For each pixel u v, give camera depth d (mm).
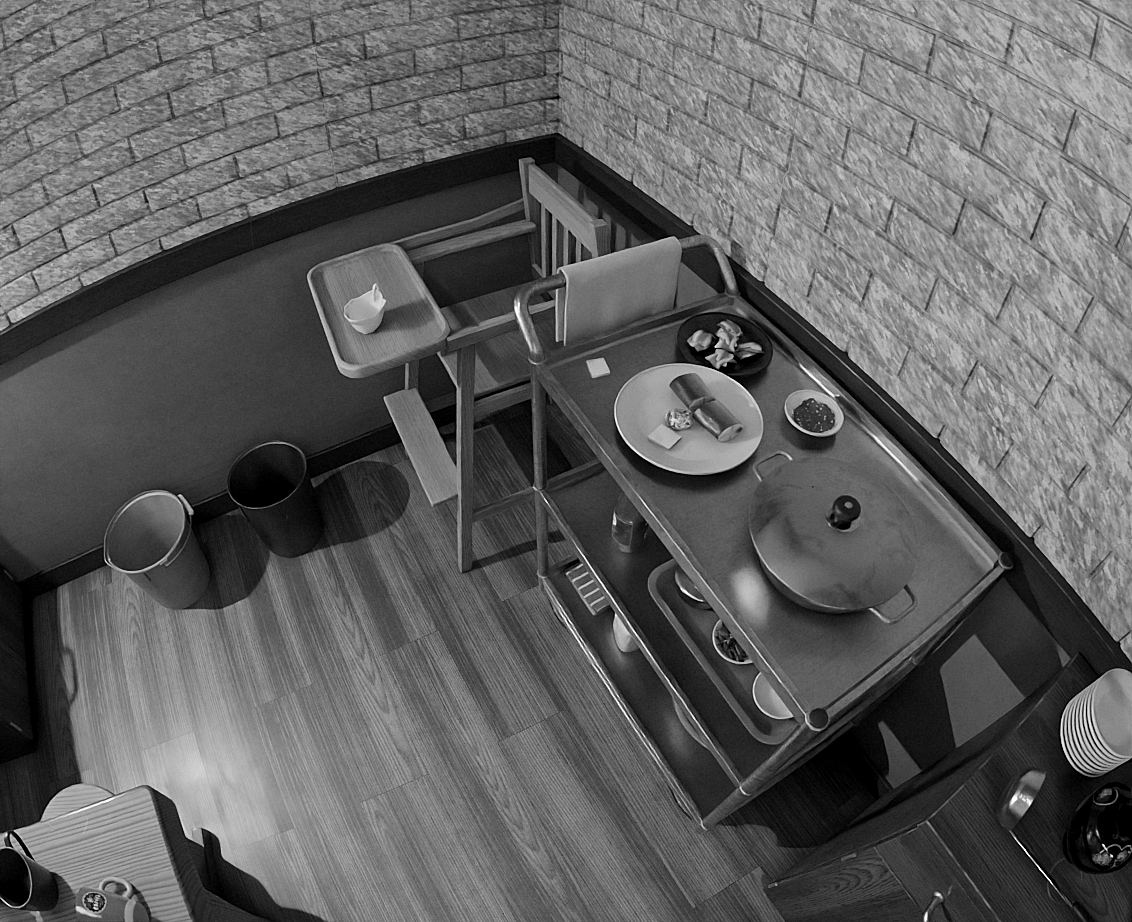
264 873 1270
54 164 1027
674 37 1123
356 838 1359
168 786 1381
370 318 1299
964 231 777
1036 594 833
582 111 1539
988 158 695
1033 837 598
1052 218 640
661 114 1271
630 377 1115
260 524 1723
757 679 1087
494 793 1456
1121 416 645
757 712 1068
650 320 1181
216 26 1046
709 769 1311
